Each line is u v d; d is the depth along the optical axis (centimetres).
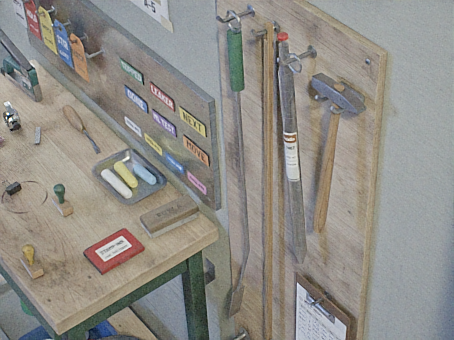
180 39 188.1
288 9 149.9
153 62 198.5
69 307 194.6
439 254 149.3
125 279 199.7
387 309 169.5
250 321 217.7
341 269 172.9
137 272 201.0
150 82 203.6
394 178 150.0
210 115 188.7
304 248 172.6
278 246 189.3
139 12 197.6
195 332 231.8
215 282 229.2
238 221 199.3
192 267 216.7
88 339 266.6
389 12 133.3
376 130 146.1
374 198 156.6
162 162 218.3
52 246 207.5
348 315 178.5
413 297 160.9
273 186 179.9
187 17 181.7
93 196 218.7
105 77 223.4
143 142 222.2
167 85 198.0
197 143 198.6
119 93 220.8
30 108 243.7
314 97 155.0
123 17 205.0
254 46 163.1
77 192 219.9
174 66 195.5
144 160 223.7
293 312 197.2
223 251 217.1
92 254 203.2
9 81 252.6
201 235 208.4
